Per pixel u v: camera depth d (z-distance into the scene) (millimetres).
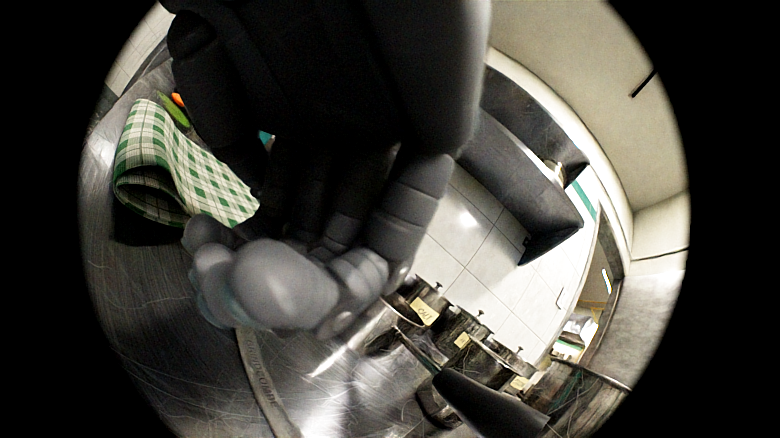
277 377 57
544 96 812
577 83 583
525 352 429
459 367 118
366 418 62
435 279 542
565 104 818
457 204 603
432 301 353
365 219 52
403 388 121
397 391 112
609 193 600
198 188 110
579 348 1281
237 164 54
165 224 55
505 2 478
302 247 61
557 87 798
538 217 463
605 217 542
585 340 1196
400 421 70
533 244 511
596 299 1485
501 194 556
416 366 190
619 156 537
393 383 123
